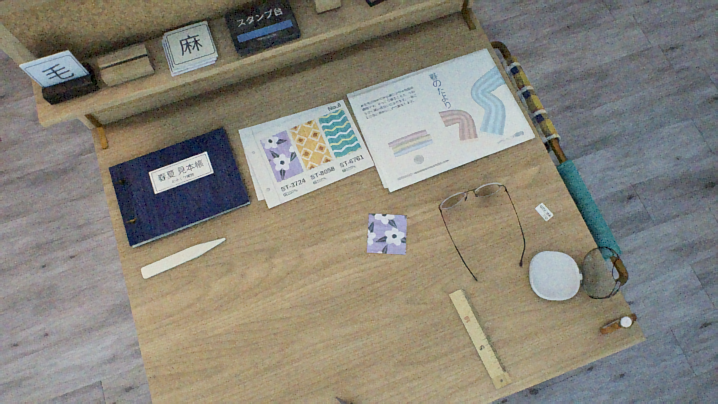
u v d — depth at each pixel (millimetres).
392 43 1046
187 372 853
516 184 949
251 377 850
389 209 937
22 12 706
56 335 1599
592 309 877
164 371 854
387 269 903
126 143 984
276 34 811
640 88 1842
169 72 812
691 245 1663
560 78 1858
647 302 1608
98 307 1624
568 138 1785
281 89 1016
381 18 847
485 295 887
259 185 952
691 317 1592
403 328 871
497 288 890
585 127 1797
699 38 1903
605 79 1855
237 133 988
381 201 942
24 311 1623
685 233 1675
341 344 864
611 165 1752
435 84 1010
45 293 1640
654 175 1739
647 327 1585
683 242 1666
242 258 912
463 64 1024
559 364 850
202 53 812
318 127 986
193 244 921
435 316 877
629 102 1825
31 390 1550
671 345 1567
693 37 1905
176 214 923
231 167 952
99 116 967
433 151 966
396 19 1017
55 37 764
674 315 1595
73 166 1775
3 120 1833
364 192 947
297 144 975
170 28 829
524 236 918
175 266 907
